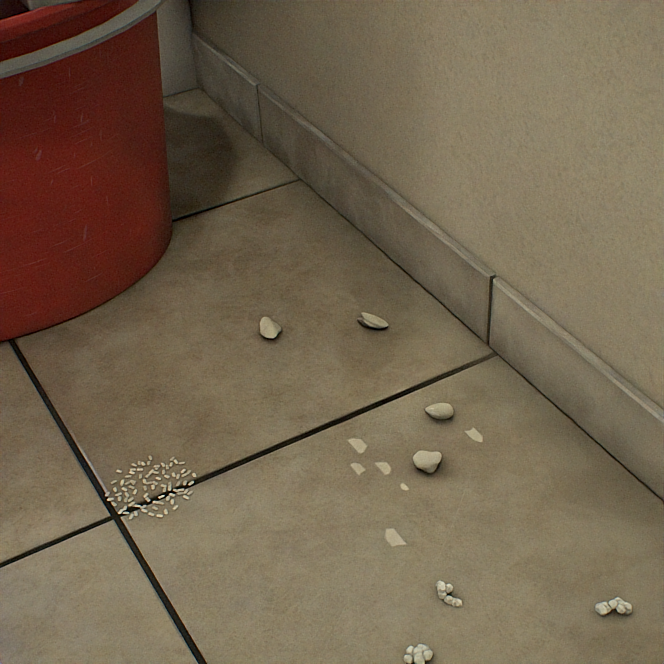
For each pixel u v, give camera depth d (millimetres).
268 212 1065
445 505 772
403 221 948
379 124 936
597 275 747
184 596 718
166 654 685
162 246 1006
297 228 1043
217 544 751
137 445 826
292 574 729
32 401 867
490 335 889
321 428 837
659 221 673
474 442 818
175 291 972
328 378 878
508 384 866
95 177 883
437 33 809
